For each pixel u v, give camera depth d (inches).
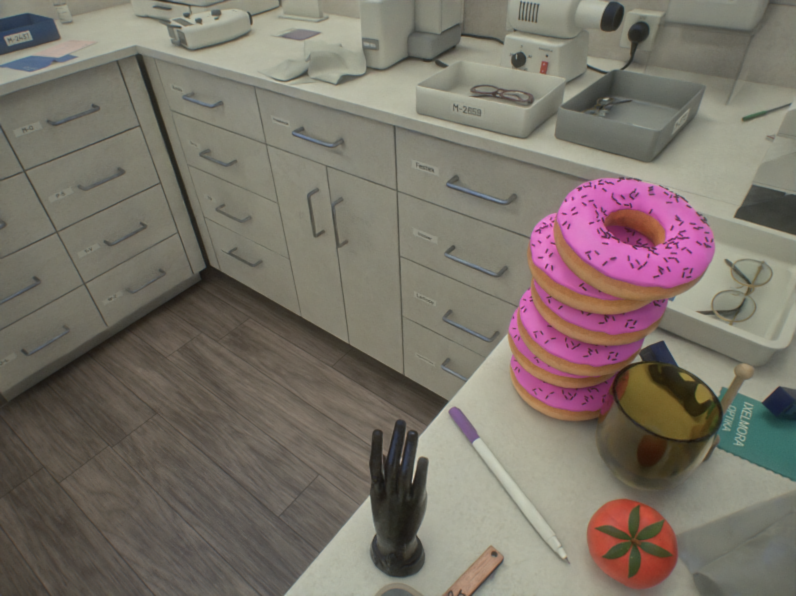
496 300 46.39
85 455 60.67
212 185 67.29
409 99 43.68
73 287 65.51
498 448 18.69
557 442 18.76
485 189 40.72
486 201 41.28
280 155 54.87
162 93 62.98
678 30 44.42
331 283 61.95
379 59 48.31
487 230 42.78
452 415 19.49
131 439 62.03
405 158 44.19
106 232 66.18
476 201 41.90
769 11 40.17
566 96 42.61
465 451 18.66
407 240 49.53
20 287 60.61
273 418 63.36
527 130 36.82
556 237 14.74
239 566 50.55
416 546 15.46
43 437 62.82
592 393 18.66
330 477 57.15
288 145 53.14
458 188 40.37
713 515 16.54
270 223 63.36
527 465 18.14
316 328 74.69
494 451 18.60
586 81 44.88
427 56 49.95
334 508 54.49
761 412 19.22
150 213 69.95
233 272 77.20
